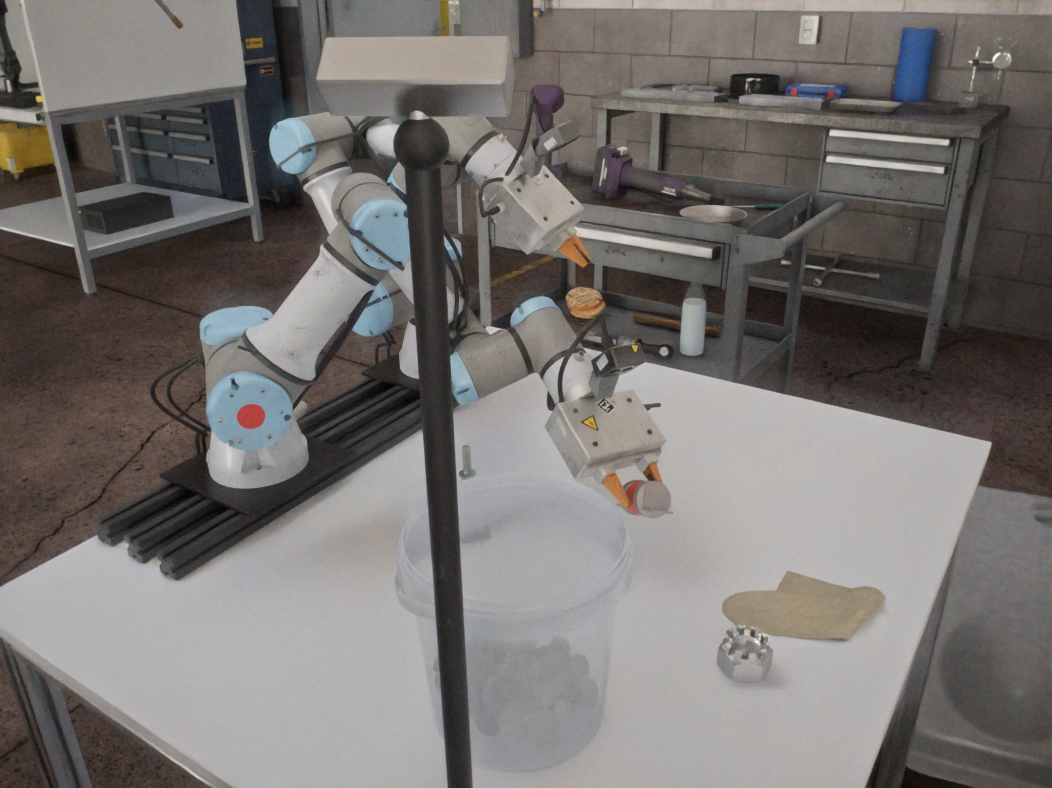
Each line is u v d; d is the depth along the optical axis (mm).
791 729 793
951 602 1638
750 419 1342
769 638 902
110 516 1073
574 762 764
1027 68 3279
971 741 1538
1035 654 1513
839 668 861
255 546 1063
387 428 1269
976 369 3325
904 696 1443
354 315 1043
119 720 870
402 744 785
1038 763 1502
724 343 1990
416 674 864
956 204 3056
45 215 4786
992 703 1516
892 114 3163
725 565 1014
